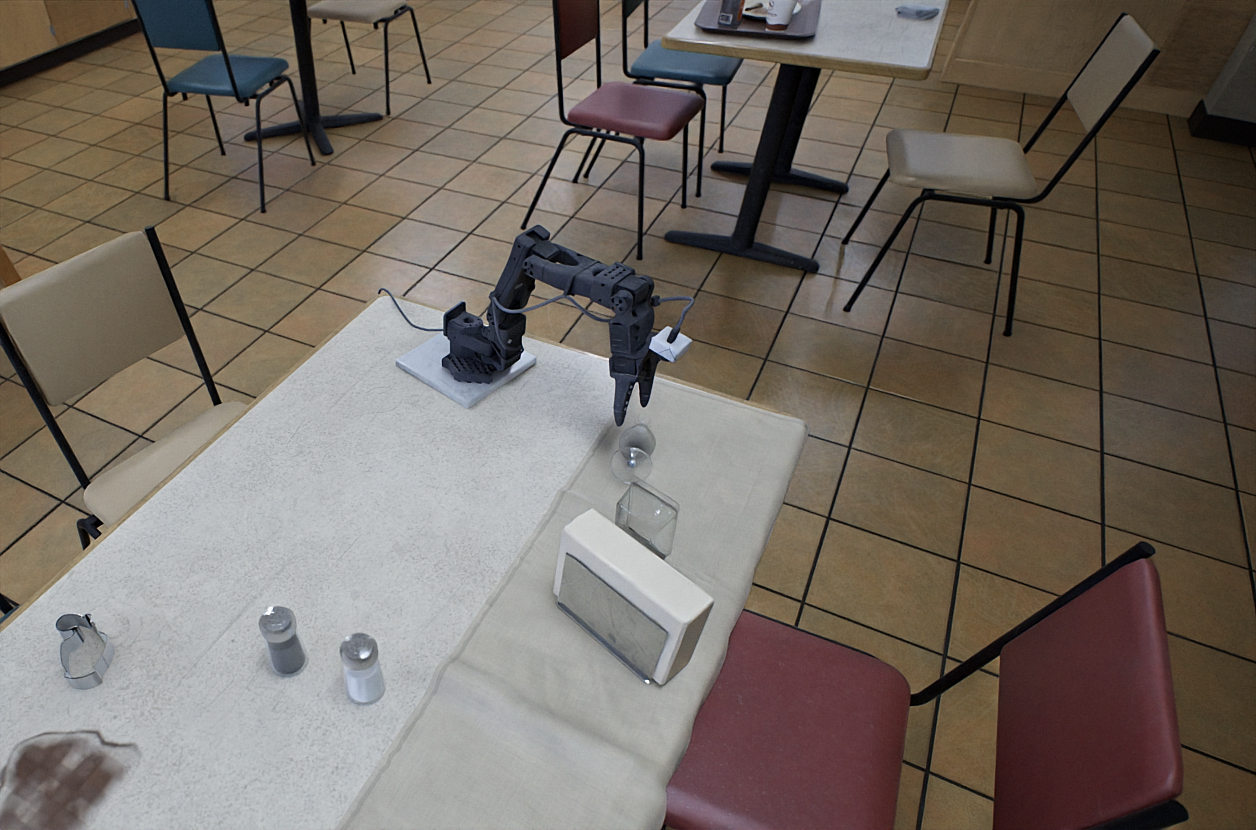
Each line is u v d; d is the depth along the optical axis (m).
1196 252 2.794
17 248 3.126
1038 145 3.449
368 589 0.933
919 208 3.081
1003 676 0.976
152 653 0.882
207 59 3.275
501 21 4.982
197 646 0.886
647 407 1.141
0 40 4.307
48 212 3.337
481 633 0.884
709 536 0.969
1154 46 1.944
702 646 0.859
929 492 2.027
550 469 1.061
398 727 0.809
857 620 1.765
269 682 0.851
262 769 0.783
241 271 2.923
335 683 0.847
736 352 2.468
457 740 0.796
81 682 0.842
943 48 4.365
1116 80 2.053
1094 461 2.084
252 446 1.115
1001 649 1.024
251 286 2.845
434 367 1.204
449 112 3.935
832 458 2.126
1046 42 3.711
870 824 1.018
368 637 0.784
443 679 0.824
